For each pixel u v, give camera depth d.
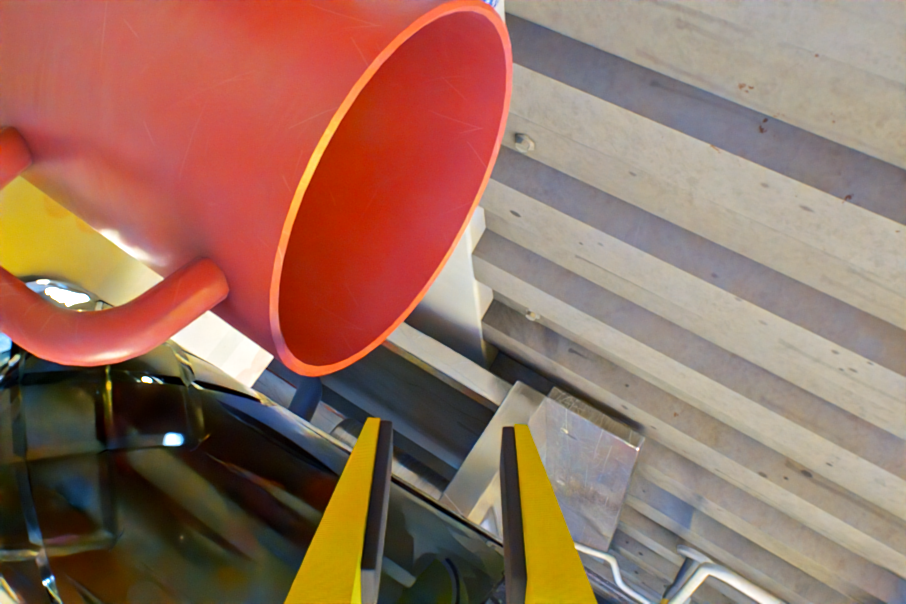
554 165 0.575
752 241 0.513
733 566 0.950
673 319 0.644
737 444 0.726
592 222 0.563
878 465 0.587
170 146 0.155
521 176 0.584
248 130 0.147
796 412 0.610
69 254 0.241
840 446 0.597
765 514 0.814
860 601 0.805
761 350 0.604
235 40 0.153
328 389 1.372
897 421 0.573
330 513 0.121
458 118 0.208
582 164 0.555
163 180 0.158
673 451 0.850
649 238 0.549
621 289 0.655
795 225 0.442
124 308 0.149
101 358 0.147
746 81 0.417
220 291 0.157
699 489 0.836
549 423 0.861
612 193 0.561
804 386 0.608
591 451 0.852
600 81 0.457
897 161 0.401
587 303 0.671
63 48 0.167
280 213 0.144
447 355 0.846
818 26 0.341
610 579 1.394
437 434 1.301
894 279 0.430
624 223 0.556
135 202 0.165
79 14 0.167
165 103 0.156
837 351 0.509
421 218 0.216
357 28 0.149
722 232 0.523
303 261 0.216
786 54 0.390
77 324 0.146
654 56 0.441
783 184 0.424
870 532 0.683
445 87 0.206
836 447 0.601
